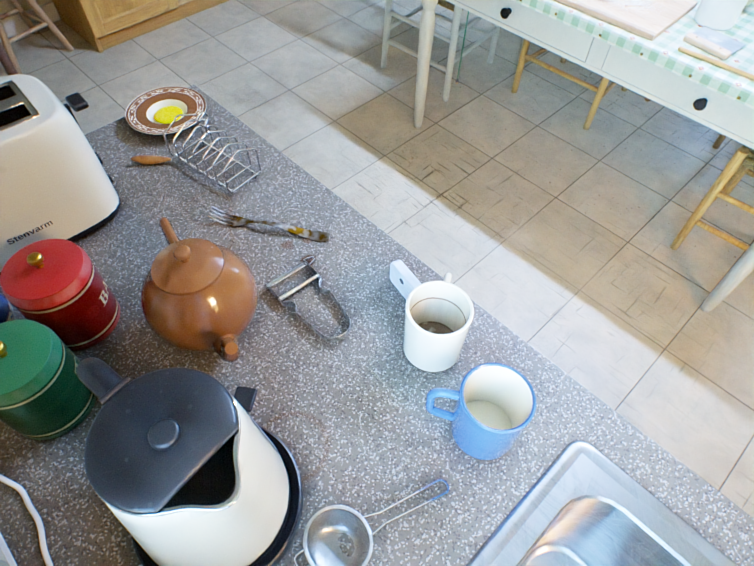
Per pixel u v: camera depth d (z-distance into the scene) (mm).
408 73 2691
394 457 629
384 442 639
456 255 1992
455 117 2483
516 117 2489
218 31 2906
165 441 391
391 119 2469
